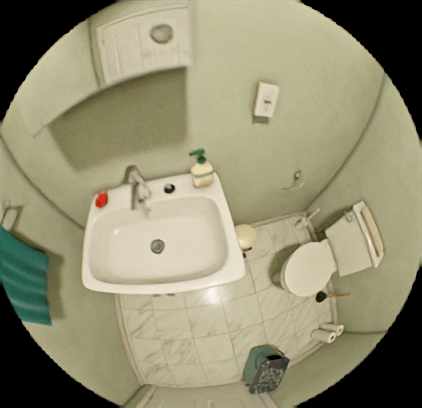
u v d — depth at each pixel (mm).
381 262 331
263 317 855
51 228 425
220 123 408
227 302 958
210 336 782
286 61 211
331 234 777
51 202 449
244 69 253
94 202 494
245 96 331
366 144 436
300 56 181
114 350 446
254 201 907
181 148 466
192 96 314
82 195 507
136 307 891
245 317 872
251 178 690
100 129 307
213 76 269
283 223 1346
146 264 496
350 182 682
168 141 429
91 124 279
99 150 367
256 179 705
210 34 153
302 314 805
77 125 254
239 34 152
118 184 529
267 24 105
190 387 400
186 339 759
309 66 204
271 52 193
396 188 239
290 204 1102
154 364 554
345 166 703
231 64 239
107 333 518
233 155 540
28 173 236
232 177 657
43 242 337
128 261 495
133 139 383
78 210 585
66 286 405
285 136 483
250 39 164
